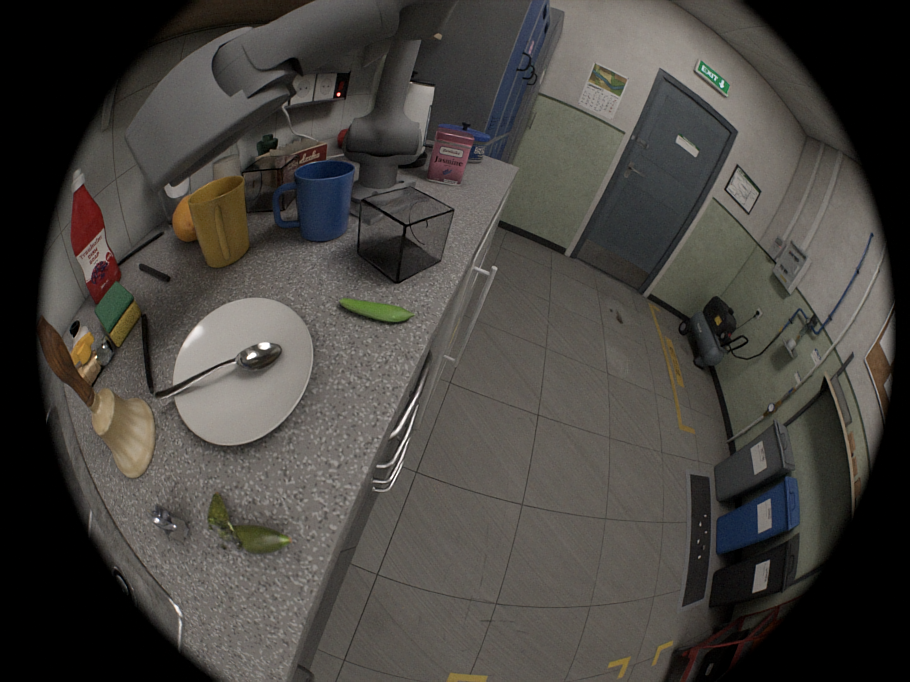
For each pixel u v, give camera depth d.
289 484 0.154
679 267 2.177
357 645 0.449
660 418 1.502
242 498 0.131
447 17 0.126
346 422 0.201
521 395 1.376
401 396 0.230
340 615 0.527
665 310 2.510
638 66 1.132
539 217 2.349
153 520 0.057
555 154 1.921
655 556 0.867
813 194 0.673
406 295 0.308
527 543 0.892
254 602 0.079
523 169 2.090
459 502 0.964
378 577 0.684
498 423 1.243
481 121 0.801
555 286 2.107
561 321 1.845
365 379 0.230
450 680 0.398
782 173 0.985
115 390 0.106
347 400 0.213
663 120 1.393
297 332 0.221
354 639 0.466
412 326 0.282
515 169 0.824
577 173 1.974
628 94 1.350
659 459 1.287
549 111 1.680
